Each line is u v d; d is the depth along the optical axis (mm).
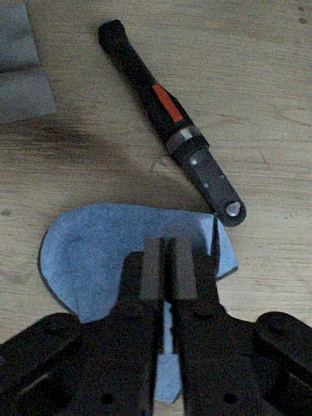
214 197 347
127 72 384
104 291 329
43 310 328
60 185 364
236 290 352
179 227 210
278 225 375
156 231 346
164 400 302
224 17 452
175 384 292
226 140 397
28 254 342
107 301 315
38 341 84
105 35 386
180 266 115
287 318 91
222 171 359
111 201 365
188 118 364
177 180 378
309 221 380
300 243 372
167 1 450
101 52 416
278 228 374
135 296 108
